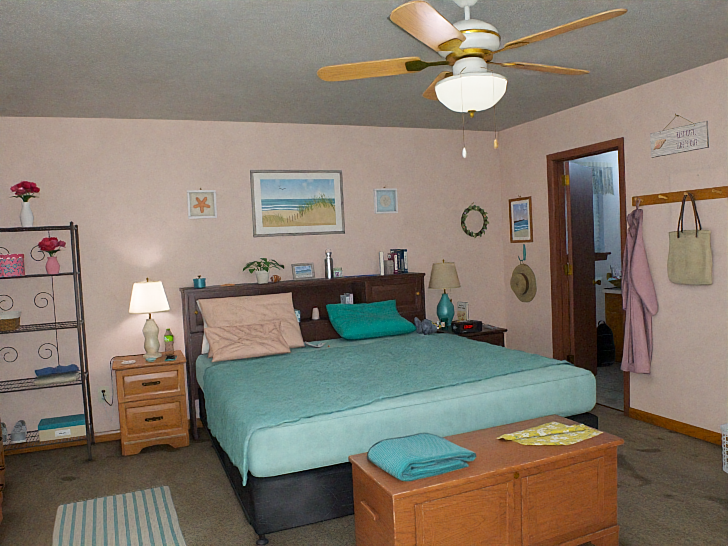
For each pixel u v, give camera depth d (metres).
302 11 2.504
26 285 4.060
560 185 4.913
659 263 3.950
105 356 4.279
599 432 2.534
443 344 3.883
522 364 3.226
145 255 4.368
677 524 2.629
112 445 4.179
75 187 4.165
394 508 2.055
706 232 3.522
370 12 2.552
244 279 4.665
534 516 2.299
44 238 3.830
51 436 3.846
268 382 3.101
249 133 4.644
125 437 3.942
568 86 3.964
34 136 4.049
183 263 4.478
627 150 4.141
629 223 4.048
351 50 3.049
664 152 3.833
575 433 2.544
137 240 4.343
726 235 3.473
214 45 2.863
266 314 4.192
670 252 3.783
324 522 2.868
